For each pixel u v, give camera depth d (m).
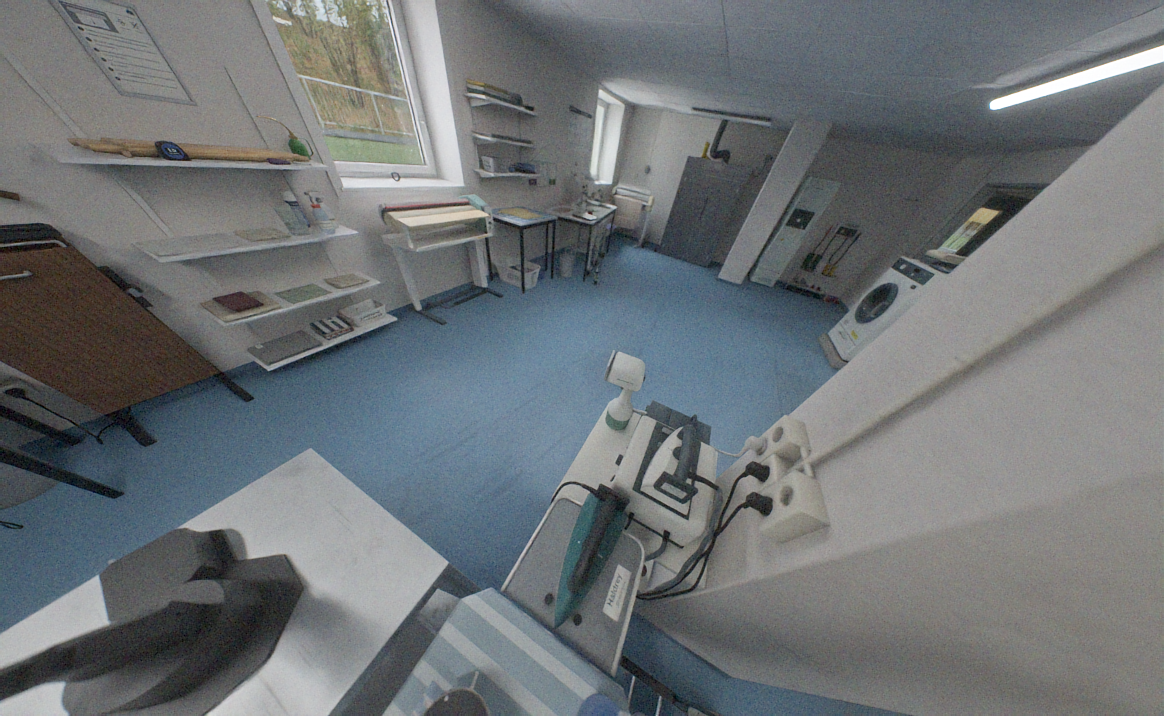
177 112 1.211
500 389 2.018
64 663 0.251
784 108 3.191
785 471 0.508
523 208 3.284
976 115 2.253
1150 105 0.252
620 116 4.846
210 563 0.419
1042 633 0.280
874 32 1.475
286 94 1.460
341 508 0.531
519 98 2.486
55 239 1.058
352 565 0.469
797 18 1.496
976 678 0.370
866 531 0.333
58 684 0.334
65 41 0.973
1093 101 1.683
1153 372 0.189
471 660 0.426
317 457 0.598
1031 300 0.275
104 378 1.253
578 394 2.114
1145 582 0.210
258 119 1.404
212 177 1.358
